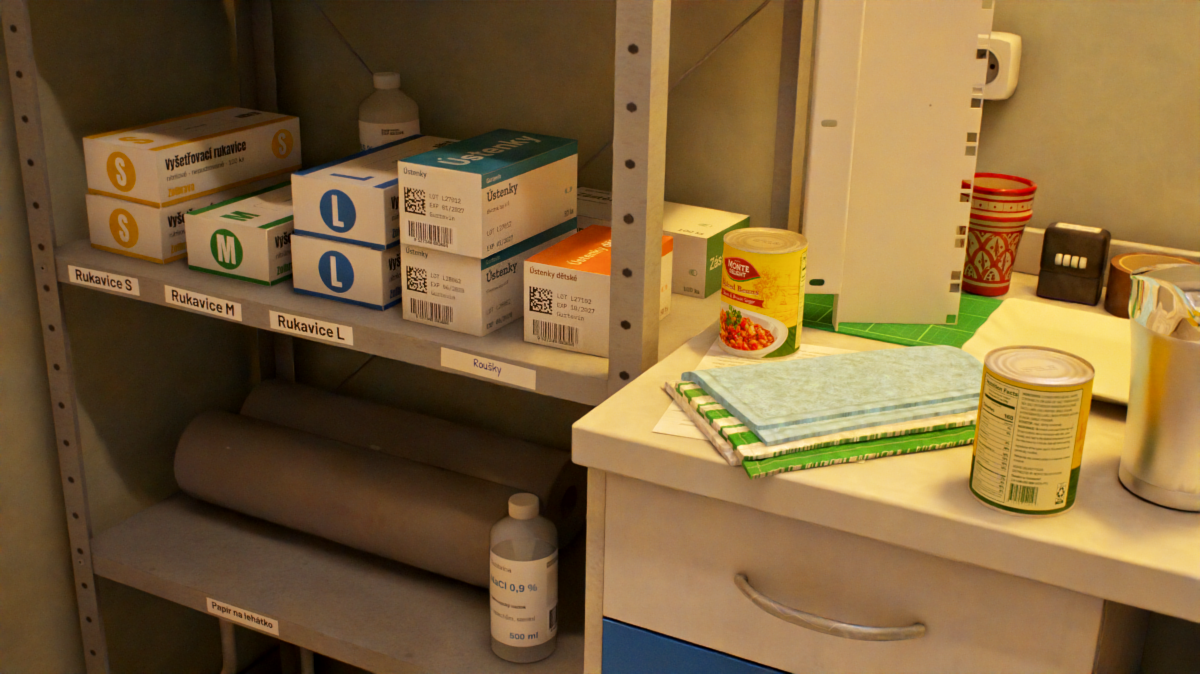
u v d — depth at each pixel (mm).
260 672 2218
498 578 1516
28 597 1774
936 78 1260
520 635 1530
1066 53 1435
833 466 1049
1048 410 949
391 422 1851
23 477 1731
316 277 1493
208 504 1879
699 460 1064
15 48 1533
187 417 1974
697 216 1583
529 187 1416
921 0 1235
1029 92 1464
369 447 1838
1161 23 1384
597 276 1331
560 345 1375
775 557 1089
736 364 1237
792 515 1040
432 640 1585
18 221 1654
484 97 1783
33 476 1745
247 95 1894
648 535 1141
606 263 1360
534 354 1360
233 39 1917
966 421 1095
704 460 1062
